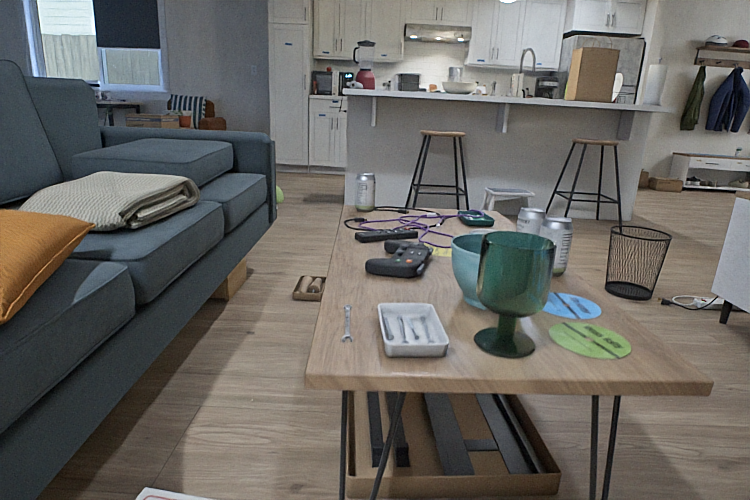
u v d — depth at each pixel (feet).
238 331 5.423
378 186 12.431
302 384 4.449
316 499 3.136
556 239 3.178
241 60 19.072
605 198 12.487
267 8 18.480
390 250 3.578
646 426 4.051
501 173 12.307
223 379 4.460
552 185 12.393
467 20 17.602
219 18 18.595
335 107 17.563
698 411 4.293
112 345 2.989
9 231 2.352
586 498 3.241
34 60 19.219
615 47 16.522
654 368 2.099
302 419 3.947
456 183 12.166
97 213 3.512
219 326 5.520
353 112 11.867
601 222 12.305
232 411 4.000
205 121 16.822
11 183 4.157
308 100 17.692
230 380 4.451
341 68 19.124
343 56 18.016
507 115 11.237
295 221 10.757
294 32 16.938
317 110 17.735
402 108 11.831
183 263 3.983
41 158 4.551
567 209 11.130
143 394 4.160
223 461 3.428
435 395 4.340
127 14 18.648
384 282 3.006
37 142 4.535
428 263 3.428
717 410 4.318
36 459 2.294
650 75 11.078
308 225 10.451
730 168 18.978
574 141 11.217
